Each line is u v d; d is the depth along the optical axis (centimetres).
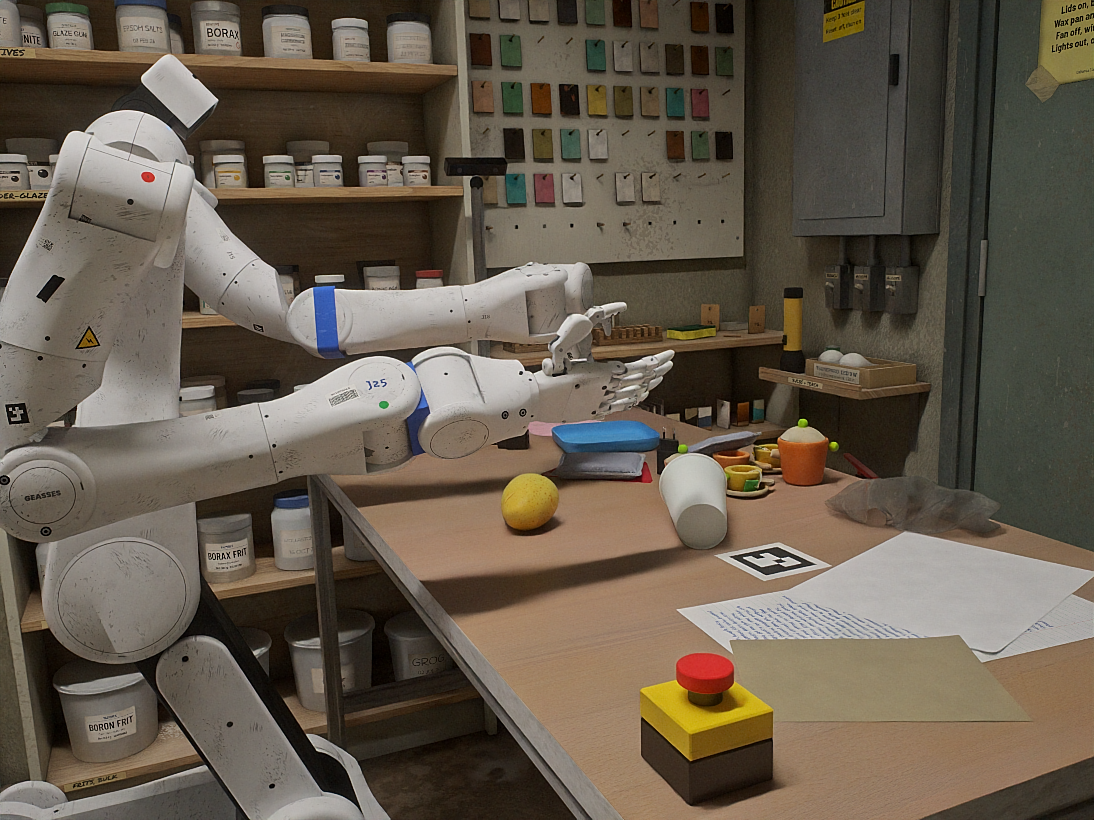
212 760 109.6
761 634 87.7
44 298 77.0
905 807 61.1
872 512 124.1
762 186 250.3
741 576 102.7
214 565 190.8
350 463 90.5
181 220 79.9
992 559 105.1
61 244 76.8
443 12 194.8
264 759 112.0
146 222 78.8
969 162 185.6
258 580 192.4
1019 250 179.1
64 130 187.8
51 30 166.5
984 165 183.6
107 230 77.7
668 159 239.4
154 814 121.0
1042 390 177.5
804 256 237.2
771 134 244.5
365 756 208.6
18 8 172.4
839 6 201.4
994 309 185.8
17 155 166.5
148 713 193.3
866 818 60.1
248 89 199.0
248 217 204.1
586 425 176.4
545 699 76.9
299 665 205.1
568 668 82.2
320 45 204.4
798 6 214.0
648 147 236.7
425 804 191.3
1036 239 175.4
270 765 112.4
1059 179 169.8
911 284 201.9
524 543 116.2
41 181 178.0
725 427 239.0
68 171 75.9
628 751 68.8
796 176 220.7
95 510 81.5
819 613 92.1
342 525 223.1
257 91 200.8
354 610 219.3
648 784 64.6
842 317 226.4
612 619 92.4
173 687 106.5
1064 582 97.9
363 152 211.5
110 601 99.3
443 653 215.8
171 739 196.7
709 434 175.0
